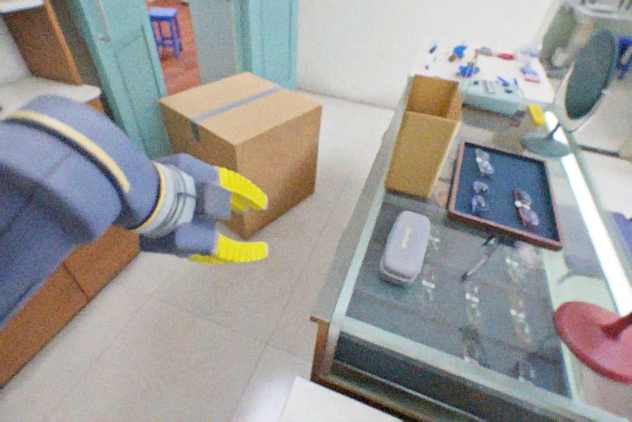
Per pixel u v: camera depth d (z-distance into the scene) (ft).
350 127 9.365
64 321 4.330
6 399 3.918
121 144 0.732
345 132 9.133
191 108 5.324
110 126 0.717
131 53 4.736
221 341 4.576
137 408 3.923
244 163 4.912
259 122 5.111
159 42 12.533
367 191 2.516
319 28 9.628
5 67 3.704
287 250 5.857
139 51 4.960
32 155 0.607
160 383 4.138
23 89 3.675
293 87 10.121
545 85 4.374
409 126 2.133
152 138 5.542
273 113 5.362
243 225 5.688
